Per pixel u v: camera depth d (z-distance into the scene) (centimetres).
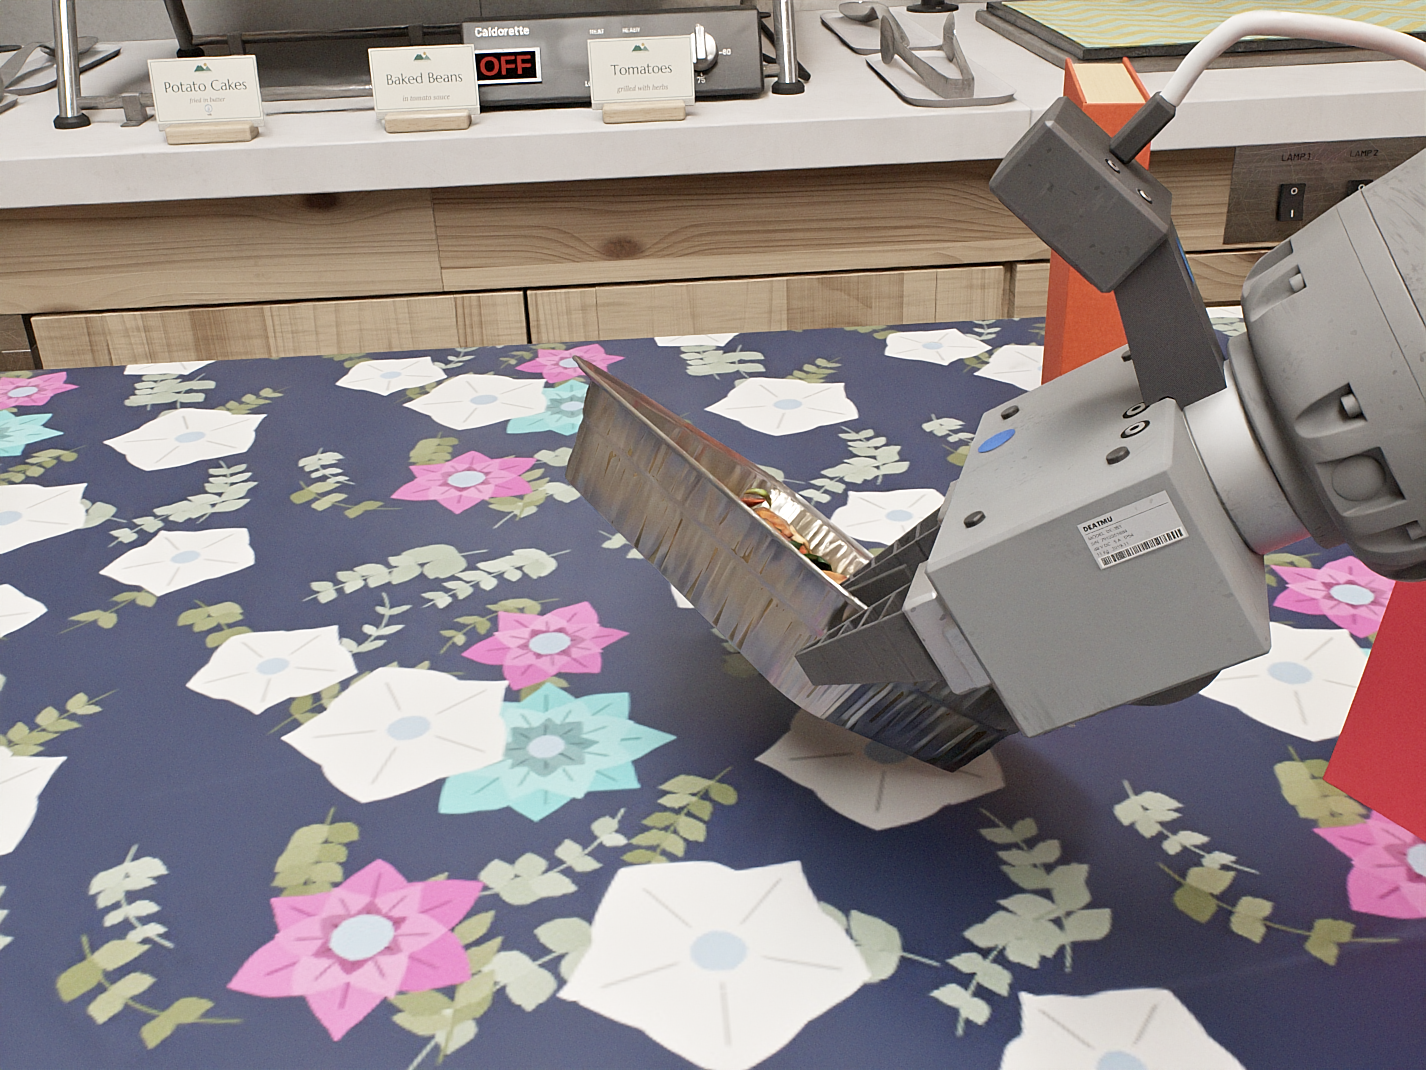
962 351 99.3
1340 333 33.5
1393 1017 44.4
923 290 126.6
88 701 63.2
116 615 70.0
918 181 122.1
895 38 132.1
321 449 87.7
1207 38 35.5
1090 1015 44.9
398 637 67.2
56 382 100.1
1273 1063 42.9
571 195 120.6
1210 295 128.6
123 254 120.4
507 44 122.3
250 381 99.0
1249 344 37.2
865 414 89.7
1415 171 34.3
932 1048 43.9
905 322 127.8
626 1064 43.8
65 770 58.6
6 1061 44.8
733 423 89.1
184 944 49.2
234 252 120.9
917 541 45.2
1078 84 75.9
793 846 52.7
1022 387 92.9
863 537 74.7
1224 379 37.4
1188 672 36.0
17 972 48.3
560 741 59.2
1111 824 53.1
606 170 116.4
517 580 71.8
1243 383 36.5
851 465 82.8
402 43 163.6
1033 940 47.9
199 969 48.1
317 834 54.3
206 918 50.3
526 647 65.9
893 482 80.6
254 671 64.9
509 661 64.9
